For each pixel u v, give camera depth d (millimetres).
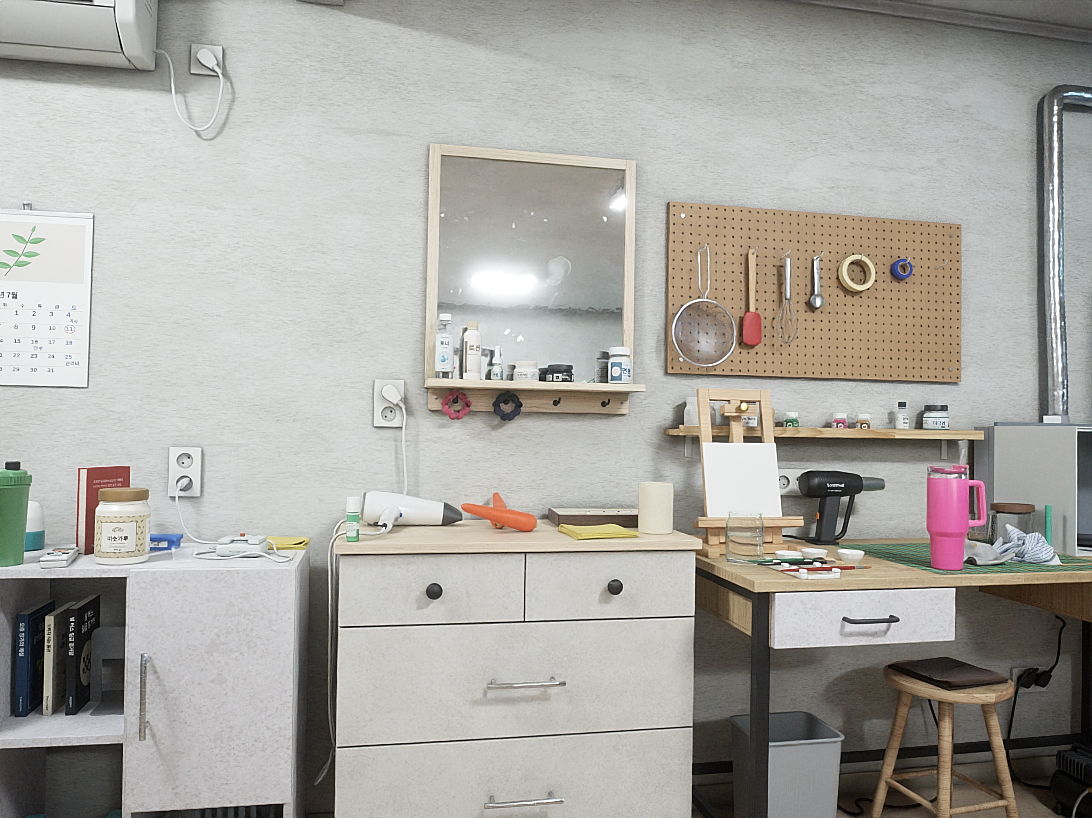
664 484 1950
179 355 2053
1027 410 2545
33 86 1998
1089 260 2605
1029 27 2566
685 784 1857
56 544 1941
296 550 1928
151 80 2053
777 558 1926
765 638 1725
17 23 1856
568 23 2275
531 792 1786
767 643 1725
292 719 1695
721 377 2342
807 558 1875
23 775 1802
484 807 1729
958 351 2479
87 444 2006
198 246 2068
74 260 2003
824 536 2255
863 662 2413
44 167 1999
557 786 1798
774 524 2063
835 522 2262
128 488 1747
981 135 2534
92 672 1831
